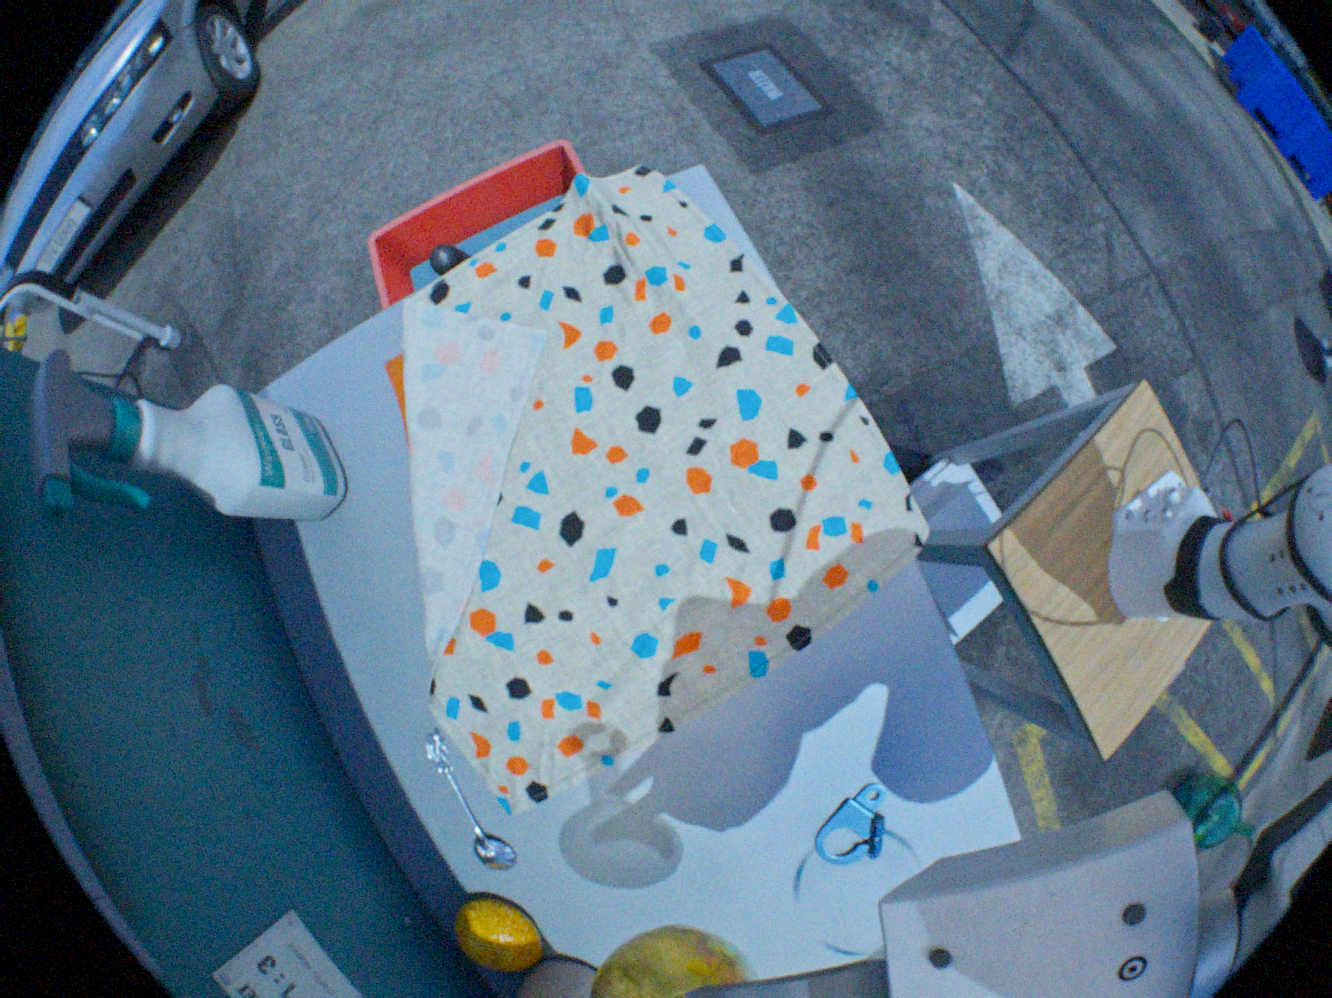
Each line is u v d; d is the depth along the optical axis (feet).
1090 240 4.563
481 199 2.168
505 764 1.045
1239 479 4.207
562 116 4.706
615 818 1.034
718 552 1.106
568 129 4.678
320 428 1.117
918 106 4.761
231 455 0.752
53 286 2.156
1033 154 4.704
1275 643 3.909
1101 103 4.925
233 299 4.472
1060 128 4.790
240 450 0.773
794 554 1.109
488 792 1.038
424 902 0.986
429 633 1.035
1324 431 4.312
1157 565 1.466
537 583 1.098
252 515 0.856
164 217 4.719
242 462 0.772
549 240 1.209
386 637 1.085
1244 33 4.024
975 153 4.682
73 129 1.801
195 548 0.871
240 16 4.160
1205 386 4.354
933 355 4.352
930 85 4.812
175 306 4.489
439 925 0.971
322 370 1.172
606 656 1.081
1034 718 2.141
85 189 2.685
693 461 1.134
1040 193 4.623
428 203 2.042
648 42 4.870
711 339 1.151
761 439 1.137
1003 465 4.215
